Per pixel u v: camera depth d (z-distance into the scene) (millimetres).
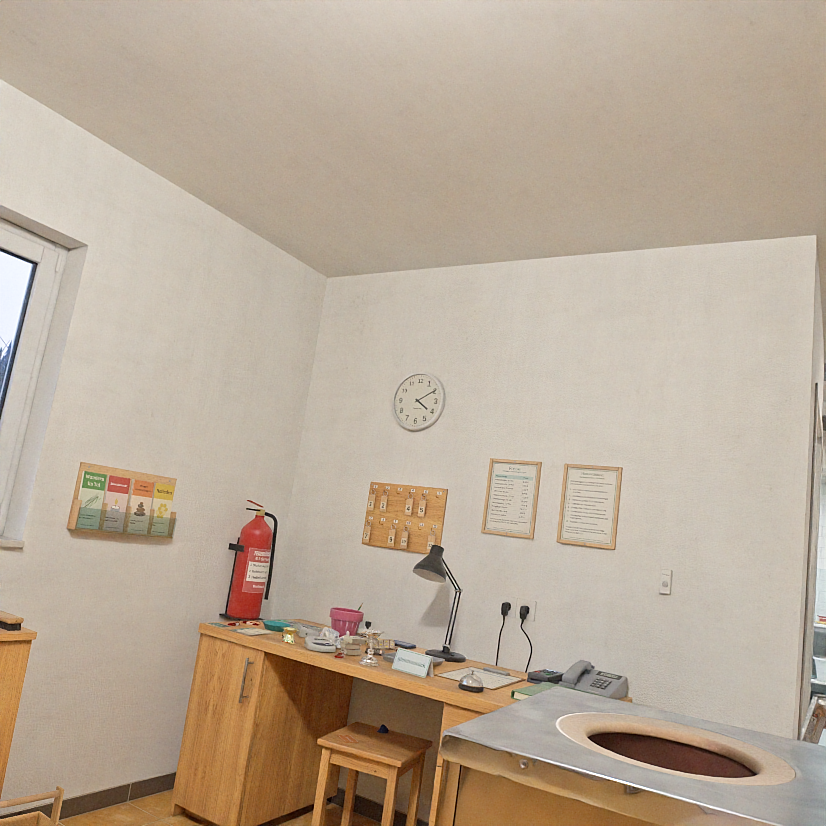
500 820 1328
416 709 3035
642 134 2160
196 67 2137
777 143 2101
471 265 3385
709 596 2540
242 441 3346
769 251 2690
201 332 3115
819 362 3215
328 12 1827
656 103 2004
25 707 2472
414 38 1881
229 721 2720
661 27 1713
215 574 3223
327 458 3582
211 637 2860
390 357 3515
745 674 2426
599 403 2911
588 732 1636
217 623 2923
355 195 2841
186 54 2080
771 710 2362
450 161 2481
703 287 2792
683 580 2598
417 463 3301
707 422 2675
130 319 2804
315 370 3752
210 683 2811
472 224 2953
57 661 2574
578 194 2581
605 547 2759
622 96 1996
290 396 3624
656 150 2233
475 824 1349
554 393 3023
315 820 2547
